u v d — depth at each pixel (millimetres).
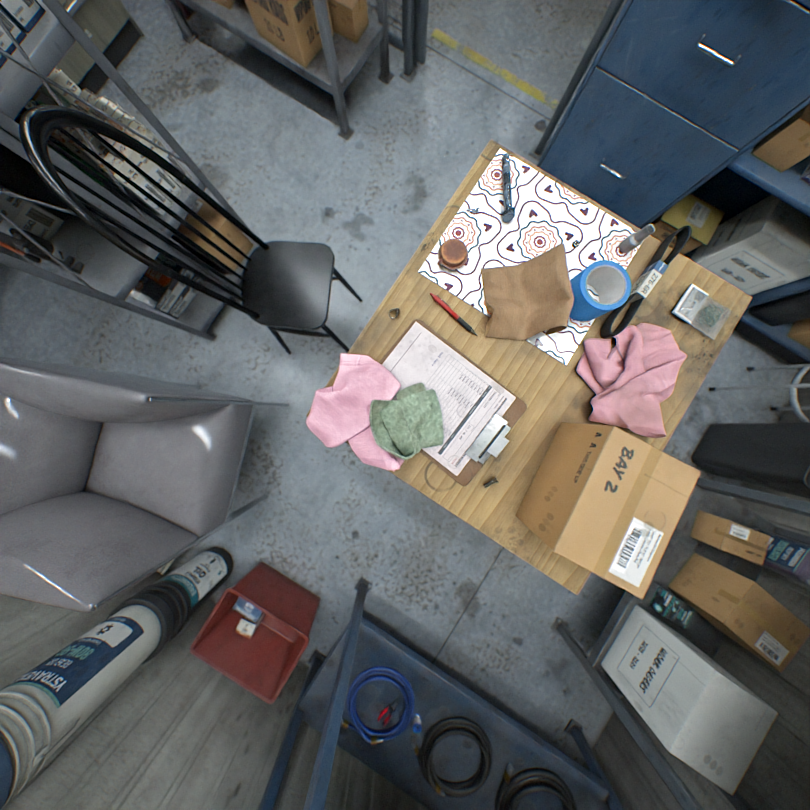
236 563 1247
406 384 398
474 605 1238
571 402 402
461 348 406
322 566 1247
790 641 850
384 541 1254
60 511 683
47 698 608
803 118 719
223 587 1241
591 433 327
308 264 872
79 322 1311
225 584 1242
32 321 1311
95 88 1367
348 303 1319
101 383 581
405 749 997
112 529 690
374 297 1321
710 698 765
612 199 1085
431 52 1397
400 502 1265
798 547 913
